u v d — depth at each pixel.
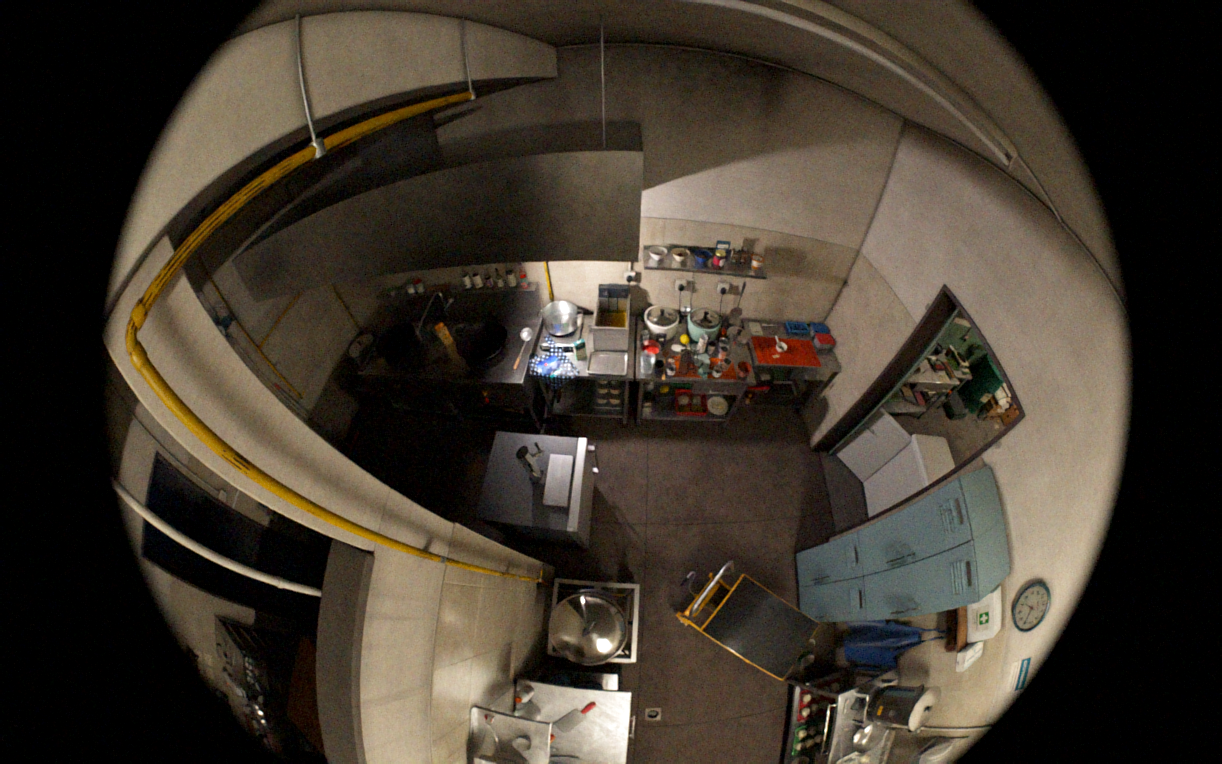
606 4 0.471
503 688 0.928
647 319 2.528
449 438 2.931
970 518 0.649
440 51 0.401
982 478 0.740
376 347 2.441
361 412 3.083
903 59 0.219
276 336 1.811
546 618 1.850
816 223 1.937
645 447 2.905
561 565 2.227
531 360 2.438
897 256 1.580
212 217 0.099
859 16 0.181
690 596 2.053
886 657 0.960
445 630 0.654
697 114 1.474
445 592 0.709
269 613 1.022
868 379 2.005
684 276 2.470
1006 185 0.465
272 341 1.764
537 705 0.986
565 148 1.024
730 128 1.515
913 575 0.872
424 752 0.288
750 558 2.214
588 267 2.460
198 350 0.134
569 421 3.082
